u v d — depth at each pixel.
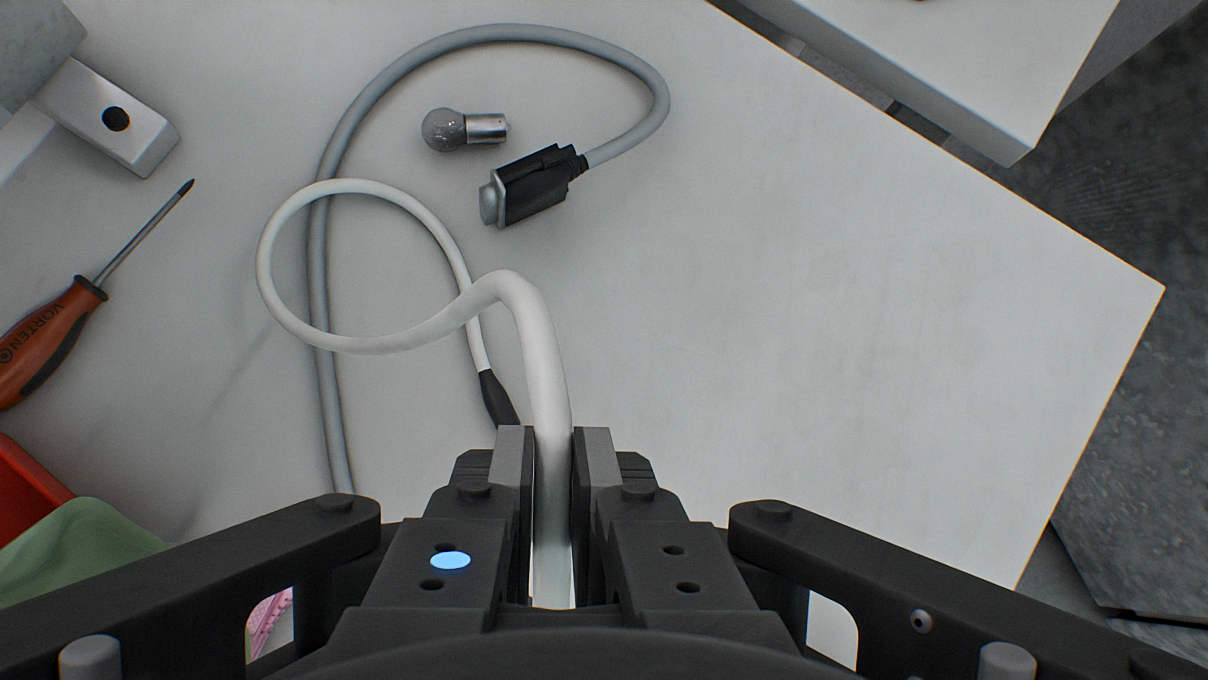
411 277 0.480
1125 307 0.508
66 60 0.470
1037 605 0.101
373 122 0.497
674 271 0.492
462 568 0.094
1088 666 0.089
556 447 0.164
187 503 0.447
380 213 0.486
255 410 0.459
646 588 0.091
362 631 0.076
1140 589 1.140
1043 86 0.534
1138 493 1.068
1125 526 1.115
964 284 0.503
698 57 0.521
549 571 0.168
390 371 0.468
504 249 0.487
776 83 0.521
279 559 0.108
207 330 0.466
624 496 0.129
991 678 0.090
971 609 0.100
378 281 0.478
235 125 0.490
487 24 0.507
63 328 0.441
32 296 0.463
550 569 0.168
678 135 0.509
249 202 0.482
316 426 0.460
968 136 0.547
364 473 0.456
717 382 0.481
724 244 0.498
